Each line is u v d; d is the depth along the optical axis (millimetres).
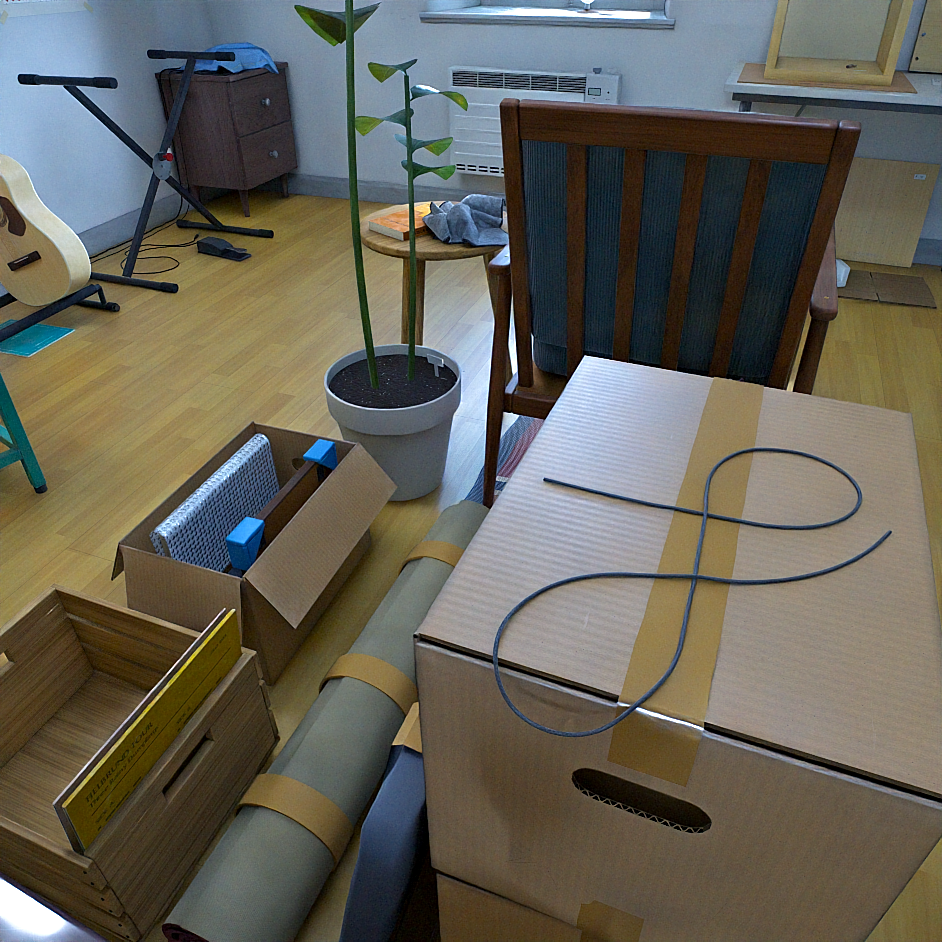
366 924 709
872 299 2687
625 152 1148
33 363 2350
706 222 1210
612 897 547
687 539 531
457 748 514
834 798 399
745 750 405
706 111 1067
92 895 902
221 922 874
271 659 1305
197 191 3568
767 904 476
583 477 595
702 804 445
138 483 1827
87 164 3046
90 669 1316
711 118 1058
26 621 1162
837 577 500
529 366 1558
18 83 2688
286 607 1207
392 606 1290
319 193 3808
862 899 438
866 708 415
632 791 515
